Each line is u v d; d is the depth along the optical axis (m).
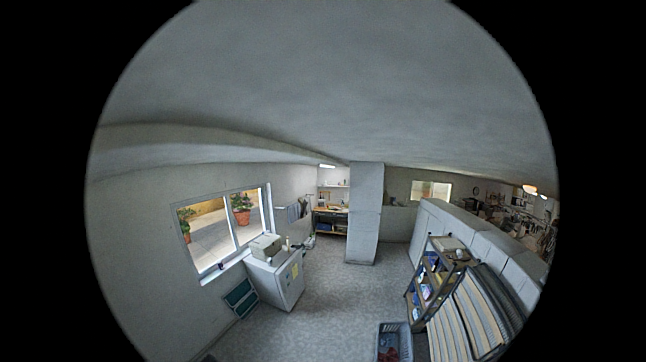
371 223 2.285
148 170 0.395
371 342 0.921
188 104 0.131
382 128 0.421
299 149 0.835
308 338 1.052
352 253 2.535
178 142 0.189
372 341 0.932
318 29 0.061
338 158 1.688
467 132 0.226
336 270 2.400
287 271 1.414
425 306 0.903
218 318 0.869
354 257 2.541
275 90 0.192
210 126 0.275
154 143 0.121
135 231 0.281
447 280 0.690
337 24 0.053
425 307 0.890
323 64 0.129
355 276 2.195
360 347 0.880
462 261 0.689
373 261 2.428
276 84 0.172
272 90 0.190
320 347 0.927
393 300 1.514
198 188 0.899
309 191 3.448
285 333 1.096
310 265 2.568
